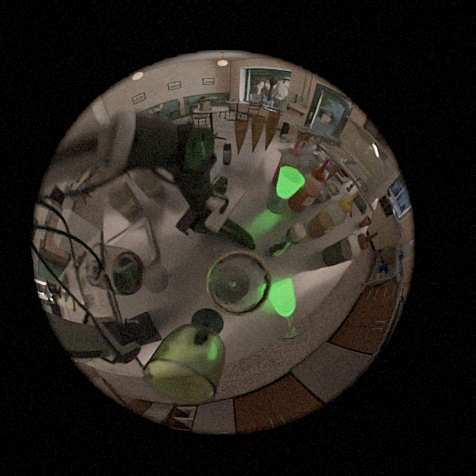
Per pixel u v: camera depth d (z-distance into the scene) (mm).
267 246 329
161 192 390
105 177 1857
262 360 860
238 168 433
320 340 869
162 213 365
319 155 544
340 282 1103
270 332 253
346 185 461
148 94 1335
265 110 2208
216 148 1892
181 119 2872
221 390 697
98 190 1710
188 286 295
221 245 330
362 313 641
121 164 56
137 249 323
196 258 319
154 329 242
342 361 337
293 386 460
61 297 207
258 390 655
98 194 1658
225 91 2334
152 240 319
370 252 1222
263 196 386
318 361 594
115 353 84
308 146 580
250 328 259
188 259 318
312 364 612
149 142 60
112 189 290
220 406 470
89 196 1584
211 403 540
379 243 1000
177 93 1859
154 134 59
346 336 599
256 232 343
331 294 1064
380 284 762
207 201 209
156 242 333
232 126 2374
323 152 584
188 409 423
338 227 355
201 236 338
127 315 256
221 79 1664
